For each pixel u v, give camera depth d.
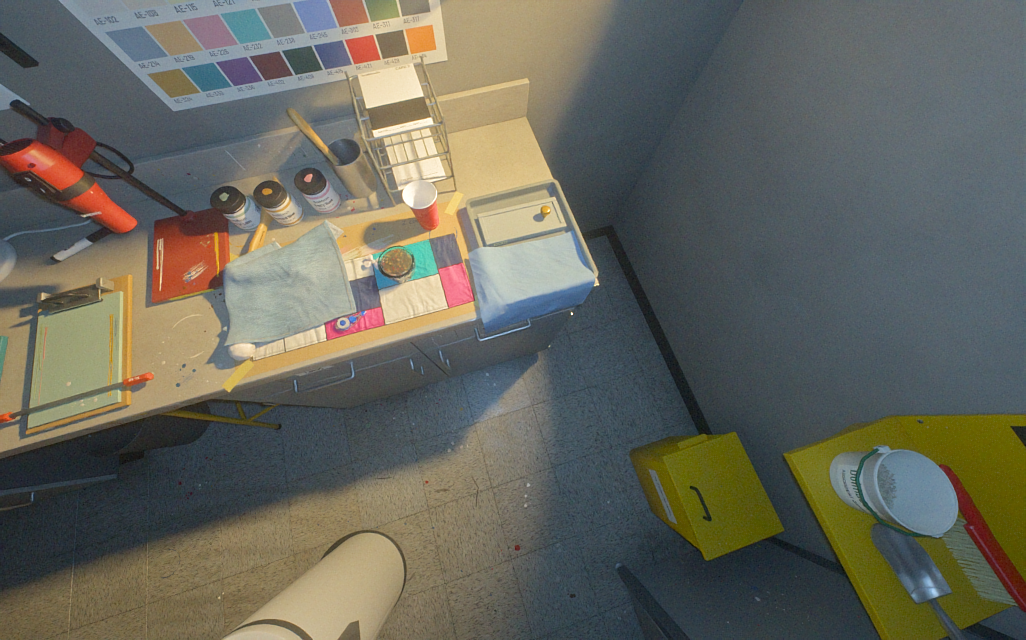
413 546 1.377
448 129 0.892
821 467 0.712
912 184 0.626
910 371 0.710
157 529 1.383
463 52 0.739
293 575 1.340
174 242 0.772
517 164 0.876
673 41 0.867
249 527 1.390
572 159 1.181
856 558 0.660
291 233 0.802
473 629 1.294
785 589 0.954
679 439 1.363
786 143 0.818
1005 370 0.580
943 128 0.570
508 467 1.476
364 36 0.655
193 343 0.715
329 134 0.805
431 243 0.797
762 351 1.063
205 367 0.700
